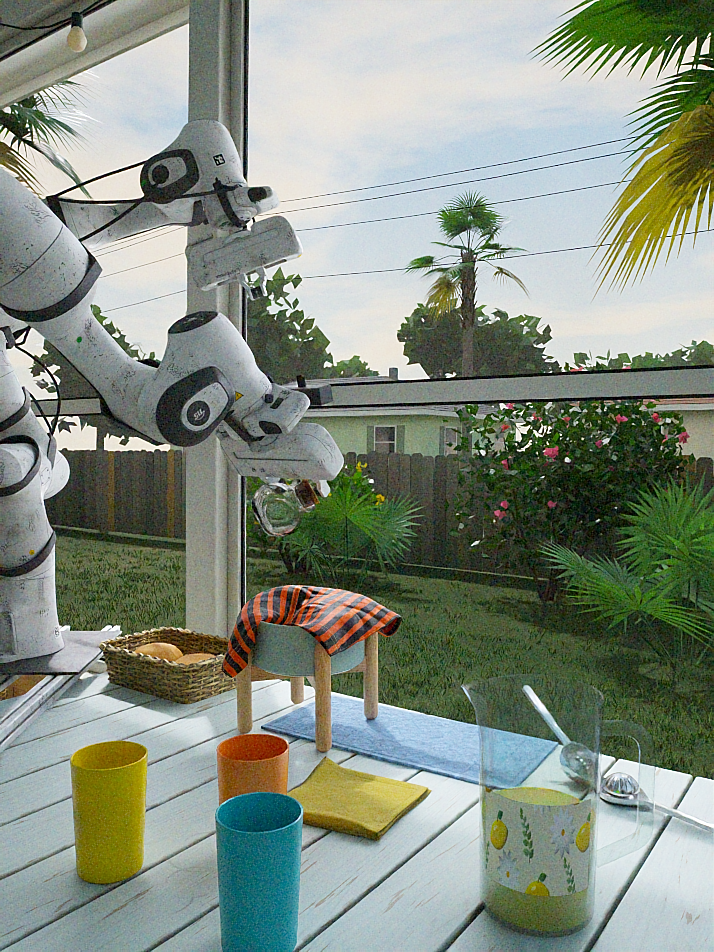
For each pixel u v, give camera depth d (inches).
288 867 24.32
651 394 42.89
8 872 29.36
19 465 52.00
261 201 52.09
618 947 25.19
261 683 53.74
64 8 73.27
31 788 36.69
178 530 412.03
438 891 28.45
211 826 33.25
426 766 39.44
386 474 334.76
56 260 31.54
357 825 32.50
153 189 51.57
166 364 37.85
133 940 25.37
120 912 26.91
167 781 37.72
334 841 32.08
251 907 23.91
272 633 42.32
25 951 24.68
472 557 311.75
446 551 318.70
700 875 29.53
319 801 35.39
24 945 24.98
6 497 51.97
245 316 60.72
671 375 42.26
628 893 28.33
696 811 34.87
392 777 38.46
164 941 25.60
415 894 28.25
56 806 34.88
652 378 42.85
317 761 40.37
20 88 105.73
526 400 47.20
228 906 24.24
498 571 305.16
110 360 39.17
